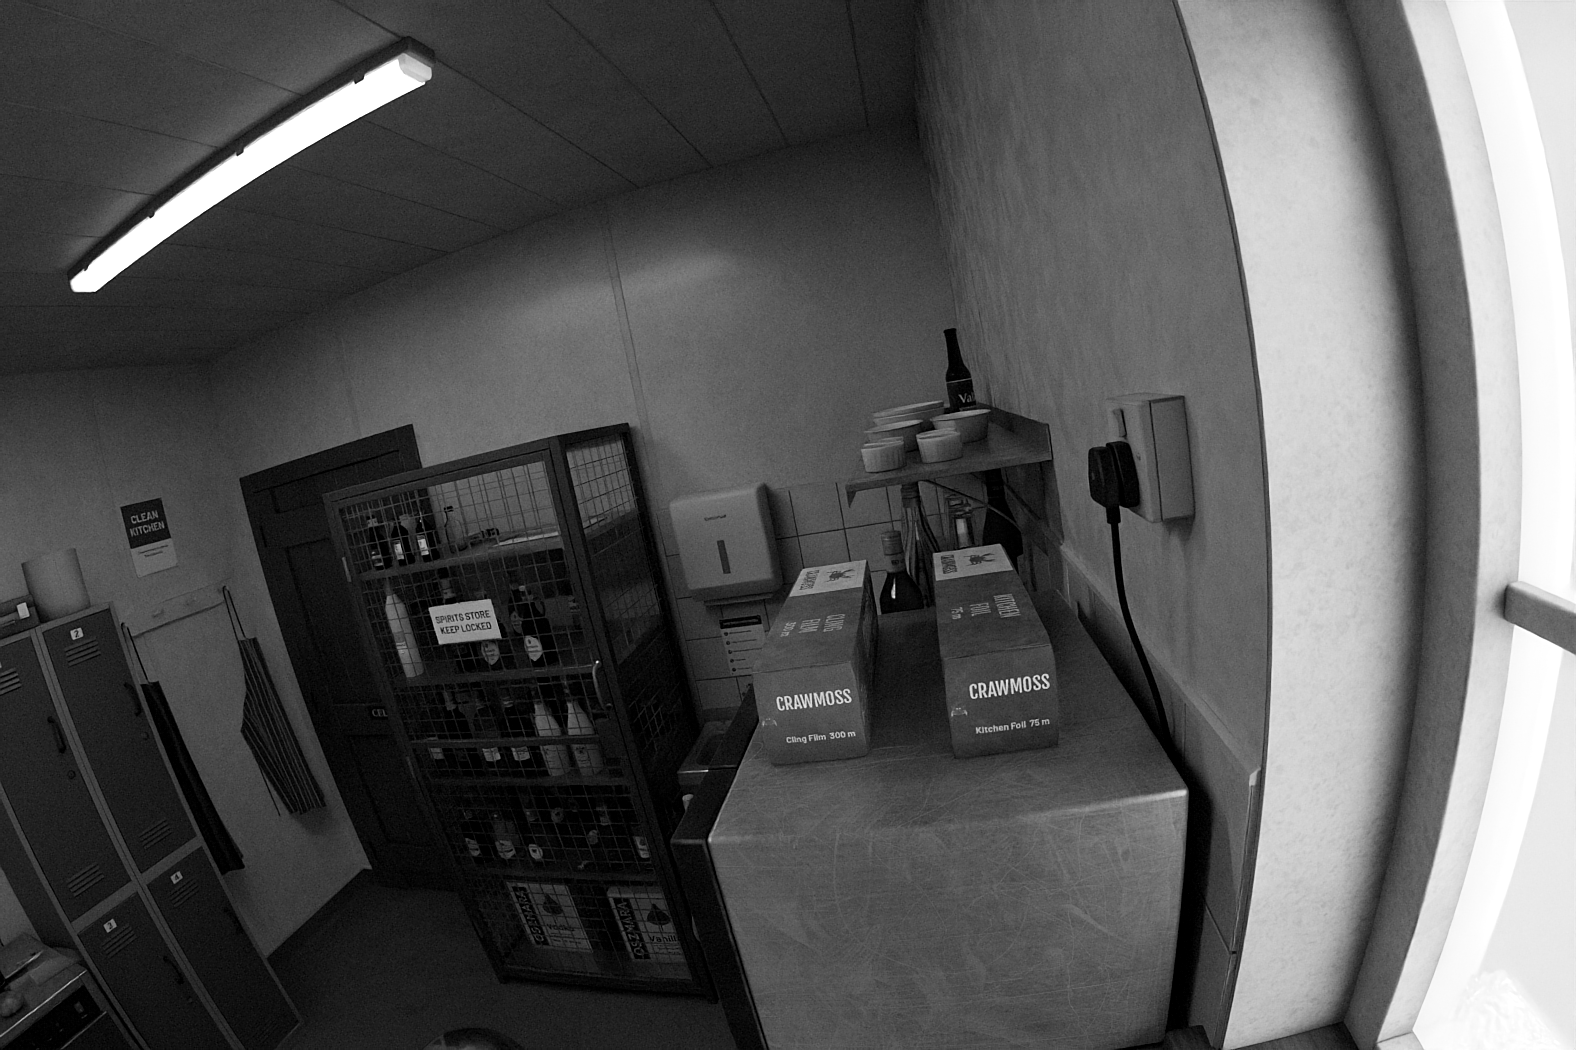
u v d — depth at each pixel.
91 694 1.612
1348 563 0.323
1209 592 0.433
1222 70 0.285
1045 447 0.962
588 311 2.237
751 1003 0.533
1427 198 0.252
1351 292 0.295
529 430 2.366
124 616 2.102
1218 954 0.413
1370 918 0.358
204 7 0.692
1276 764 0.354
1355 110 0.271
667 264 2.154
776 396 2.175
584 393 2.298
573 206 2.140
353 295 2.406
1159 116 0.354
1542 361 0.223
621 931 2.126
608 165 1.855
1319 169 0.285
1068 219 0.615
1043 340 0.857
